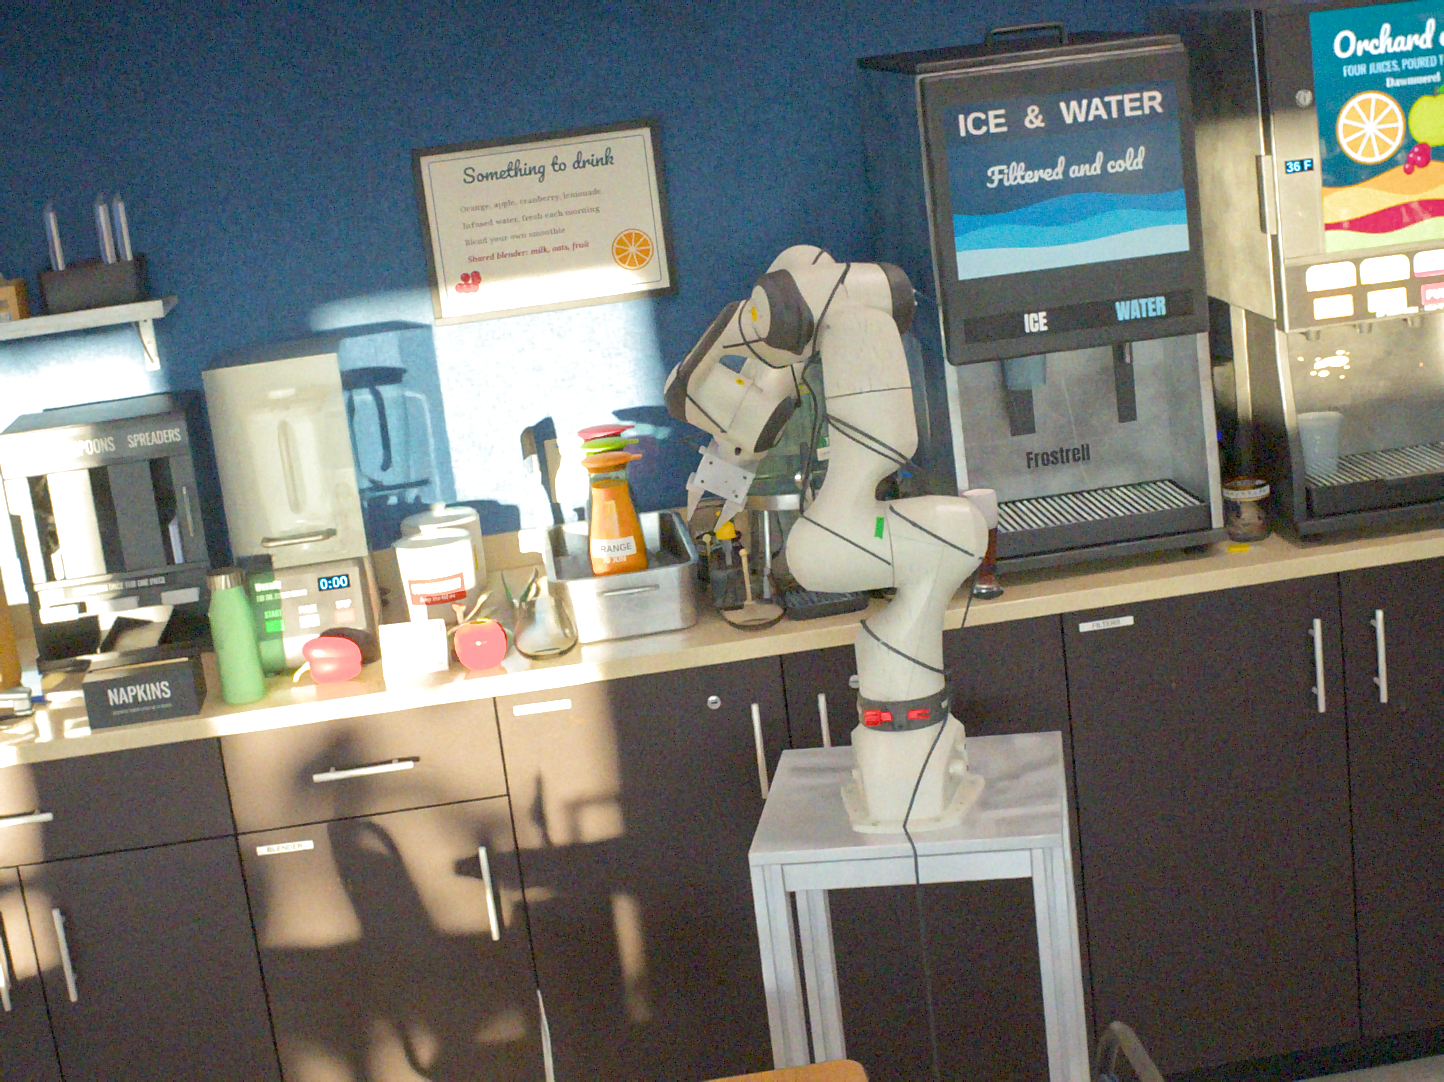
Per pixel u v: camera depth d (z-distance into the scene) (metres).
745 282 4.089
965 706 3.592
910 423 2.931
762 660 3.541
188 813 3.499
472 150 3.980
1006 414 3.769
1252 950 3.737
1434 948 3.773
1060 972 2.876
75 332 3.985
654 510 4.163
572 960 3.617
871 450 2.902
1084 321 3.522
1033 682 3.595
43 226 3.940
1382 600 3.626
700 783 3.574
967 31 4.032
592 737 3.539
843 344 2.917
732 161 4.040
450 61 3.951
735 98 4.016
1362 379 3.770
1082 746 3.627
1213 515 3.634
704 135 4.025
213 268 3.986
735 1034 3.674
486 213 4.007
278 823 3.518
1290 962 3.750
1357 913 3.743
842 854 2.870
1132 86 3.449
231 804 3.525
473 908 3.581
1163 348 3.767
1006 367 3.681
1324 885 3.725
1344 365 3.762
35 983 3.534
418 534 3.880
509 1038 3.635
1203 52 3.726
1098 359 3.765
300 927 3.558
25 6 3.856
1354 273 3.523
